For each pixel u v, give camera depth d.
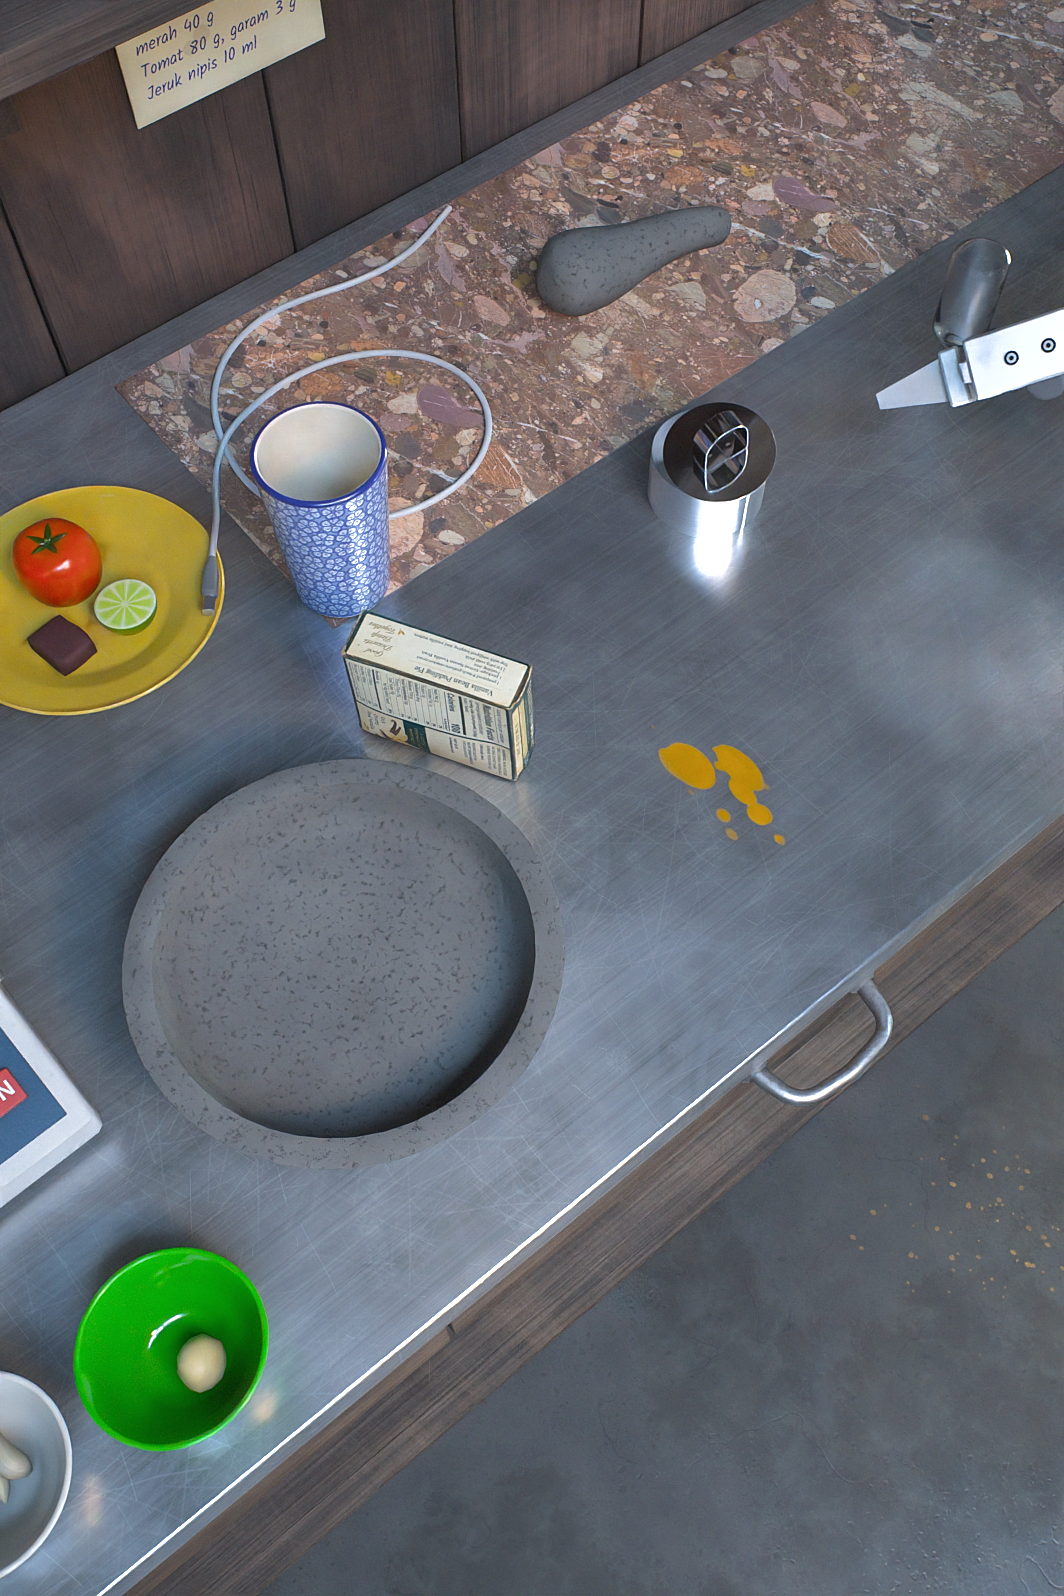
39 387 1.096
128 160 1.010
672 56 1.273
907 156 1.212
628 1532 1.458
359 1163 0.761
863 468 1.059
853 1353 1.537
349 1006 0.839
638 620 0.996
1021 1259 1.582
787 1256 1.583
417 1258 0.800
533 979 0.809
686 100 1.244
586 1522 1.462
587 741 0.952
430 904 0.867
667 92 1.249
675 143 1.219
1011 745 0.951
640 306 1.132
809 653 0.984
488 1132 0.832
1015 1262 1.580
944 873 0.908
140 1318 0.768
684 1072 0.849
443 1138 0.767
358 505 0.893
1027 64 1.267
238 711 0.962
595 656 0.983
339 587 0.960
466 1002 0.837
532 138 1.223
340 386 1.093
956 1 1.307
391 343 1.114
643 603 1.003
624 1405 1.513
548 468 1.057
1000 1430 1.502
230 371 1.100
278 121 1.067
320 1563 1.445
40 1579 0.727
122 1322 0.761
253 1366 0.740
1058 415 1.082
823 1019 0.996
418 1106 0.805
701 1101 0.842
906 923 0.893
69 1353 0.777
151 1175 0.821
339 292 1.139
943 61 1.269
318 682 0.973
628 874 0.908
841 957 0.882
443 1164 0.824
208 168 1.057
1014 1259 1.582
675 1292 1.565
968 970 1.588
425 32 1.097
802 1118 1.512
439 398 1.088
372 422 0.909
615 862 0.911
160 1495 0.745
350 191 1.158
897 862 0.912
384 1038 0.830
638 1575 1.440
